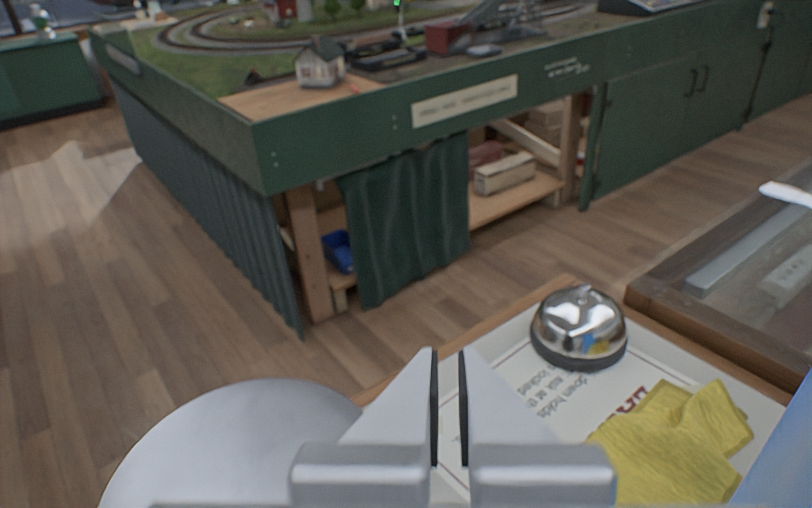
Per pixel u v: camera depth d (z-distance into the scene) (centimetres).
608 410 41.3
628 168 260.4
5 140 395.1
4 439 159.2
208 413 21.1
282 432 20.1
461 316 195.1
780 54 313.0
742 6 263.2
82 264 240.8
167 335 195.6
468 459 14.7
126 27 289.7
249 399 21.6
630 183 275.1
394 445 10.8
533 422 12.4
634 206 255.0
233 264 233.1
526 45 196.9
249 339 191.3
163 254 243.7
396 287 201.0
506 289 206.9
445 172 192.2
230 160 162.8
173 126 221.8
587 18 234.5
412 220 190.0
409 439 11.8
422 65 180.9
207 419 20.8
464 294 205.8
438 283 212.8
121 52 240.2
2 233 270.7
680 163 291.9
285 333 192.9
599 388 43.2
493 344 48.3
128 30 282.3
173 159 247.5
